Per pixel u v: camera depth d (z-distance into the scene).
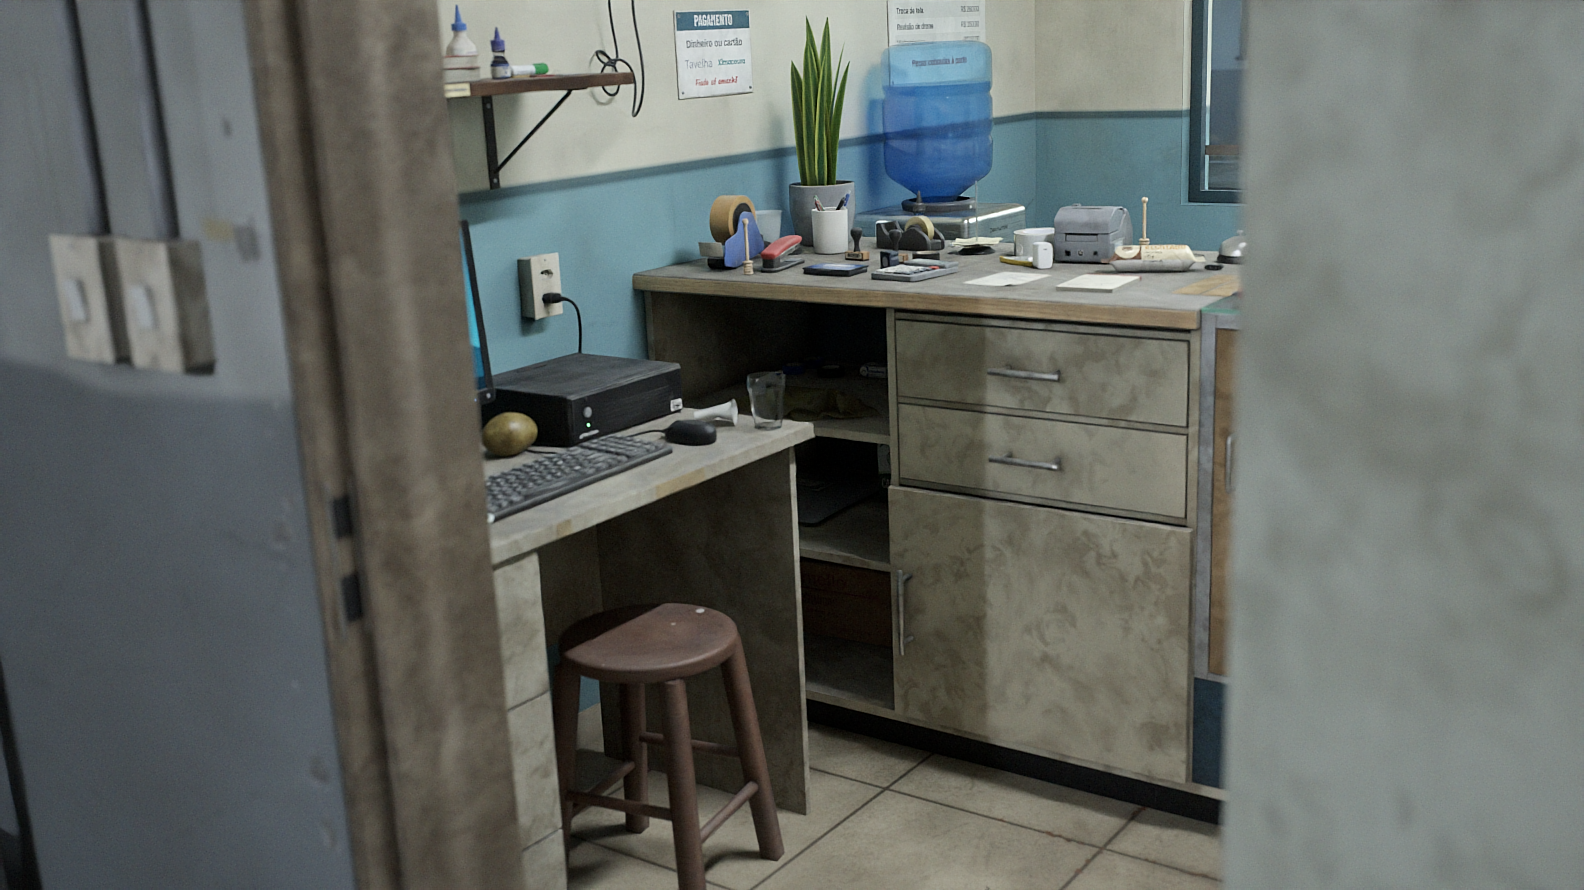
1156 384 2.662
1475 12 0.704
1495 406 0.732
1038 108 4.611
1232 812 0.906
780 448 2.700
